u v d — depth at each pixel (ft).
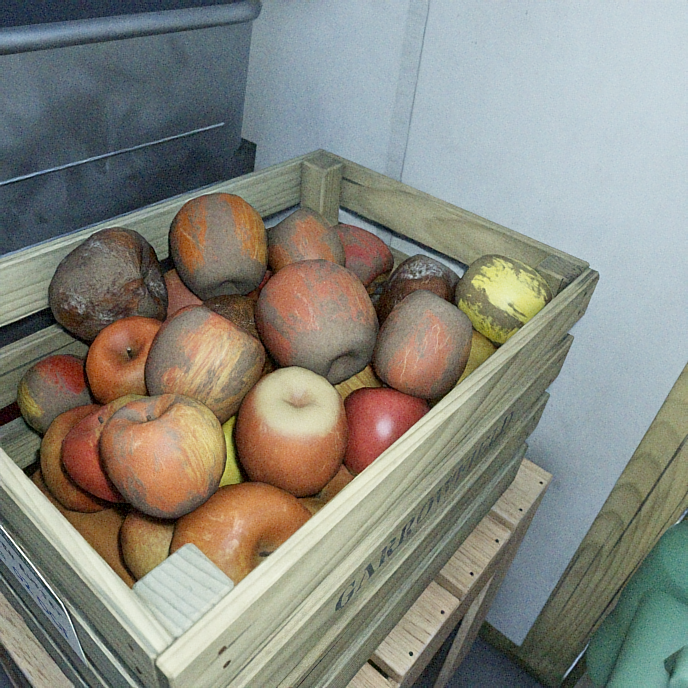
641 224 1.773
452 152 2.075
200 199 1.577
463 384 1.244
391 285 1.712
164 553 1.232
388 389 1.321
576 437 2.250
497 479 1.984
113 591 0.840
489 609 3.052
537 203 1.954
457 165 2.084
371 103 2.204
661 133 1.637
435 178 2.164
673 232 1.725
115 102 1.744
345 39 2.158
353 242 1.800
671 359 1.888
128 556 1.261
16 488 0.953
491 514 2.153
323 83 2.306
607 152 1.748
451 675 3.012
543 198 1.933
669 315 1.833
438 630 1.788
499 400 1.443
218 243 1.510
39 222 1.761
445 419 1.167
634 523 2.261
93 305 1.437
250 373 1.267
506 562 2.448
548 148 1.854
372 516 1.094
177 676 0.772
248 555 1.070
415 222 1.984
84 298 1.434
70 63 1.587
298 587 0.967
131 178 1.926
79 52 1.589
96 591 0.840
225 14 1.841
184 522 1.119
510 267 1.541
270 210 2.052
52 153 1.680
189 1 2.246
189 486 1.067
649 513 2.199
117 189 1.907
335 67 2.238
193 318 1.243
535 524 2.583
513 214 2.026
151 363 1.256
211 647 0.812
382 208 2.050
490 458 1.727
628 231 1.805
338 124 2.344
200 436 1.077
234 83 2.046
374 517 1.107
